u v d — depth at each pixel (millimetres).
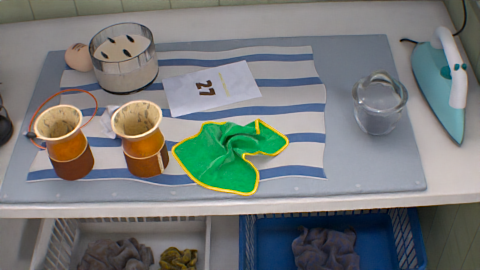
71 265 1947
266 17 1582
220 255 1992
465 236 1500
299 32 1528
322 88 1355
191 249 2003
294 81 1378
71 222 2005
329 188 1159
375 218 2022
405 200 1155
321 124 1277
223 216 2104
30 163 1250
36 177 1219
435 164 1198
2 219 1672
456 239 1580
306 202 1158
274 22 1564
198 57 1459
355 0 1617
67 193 1187
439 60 1308
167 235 2055
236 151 1212
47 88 1420
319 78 1379
